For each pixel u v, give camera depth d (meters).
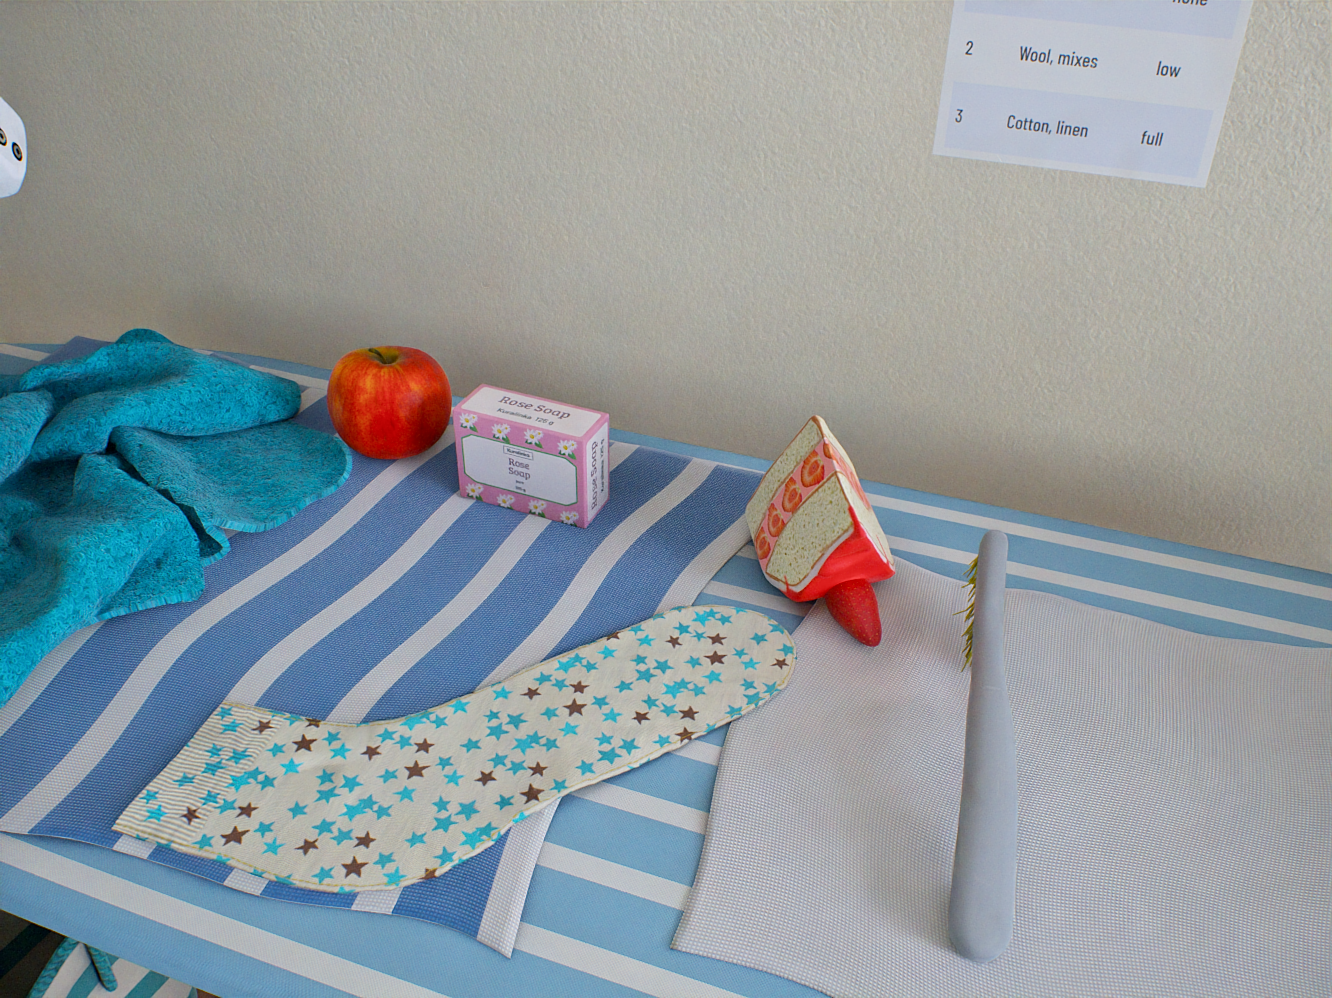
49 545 0.568
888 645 0.569
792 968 0.427
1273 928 0.443
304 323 0.814
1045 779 0.501
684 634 0.569
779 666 0.551
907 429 0.697
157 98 0.756
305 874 0.453
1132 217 0.591
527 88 0.665
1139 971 0.428
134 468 0.663
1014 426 0.673
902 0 0.574
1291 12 0.521
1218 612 0.594
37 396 0.670
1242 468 0.641
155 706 0.529
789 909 0.447
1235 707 0.539
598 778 0.493
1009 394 0.663
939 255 0.635
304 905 0.447
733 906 0.447
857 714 0.530
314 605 0.587
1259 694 0.546
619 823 0.479
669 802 0.489
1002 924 0.427
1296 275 0.579
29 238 0.861
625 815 0.483
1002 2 0.558
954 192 0.614
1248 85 0.542
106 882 0.453
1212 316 0.604
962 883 0.435
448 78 0.679
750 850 0.468
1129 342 0.625
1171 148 0.567
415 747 0.508
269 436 0.707
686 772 0.502
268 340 0.834
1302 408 0.612
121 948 0.442
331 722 0.519
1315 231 0.566
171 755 0.505
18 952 1.231
